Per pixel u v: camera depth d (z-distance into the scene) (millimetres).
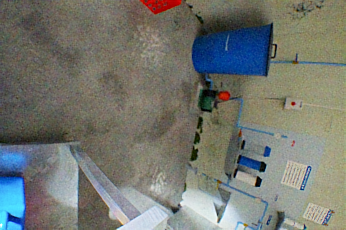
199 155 2080
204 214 1944
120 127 1026
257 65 1236
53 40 598
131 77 1021
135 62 1022
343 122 1058
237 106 1773
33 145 477
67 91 701
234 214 1664
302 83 1325
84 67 747
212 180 1918
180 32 1376
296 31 1330
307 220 1153
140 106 1147
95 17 730
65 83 685
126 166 1141
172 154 1704
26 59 528
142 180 1340
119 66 924
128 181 1189
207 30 1802
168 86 1391
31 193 480
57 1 564
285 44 1436
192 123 1983
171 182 1828
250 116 1665
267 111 1544
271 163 1465
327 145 1140
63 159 580
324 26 1091
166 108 1433
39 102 604
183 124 1780
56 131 689
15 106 525
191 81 1737
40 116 617
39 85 592
